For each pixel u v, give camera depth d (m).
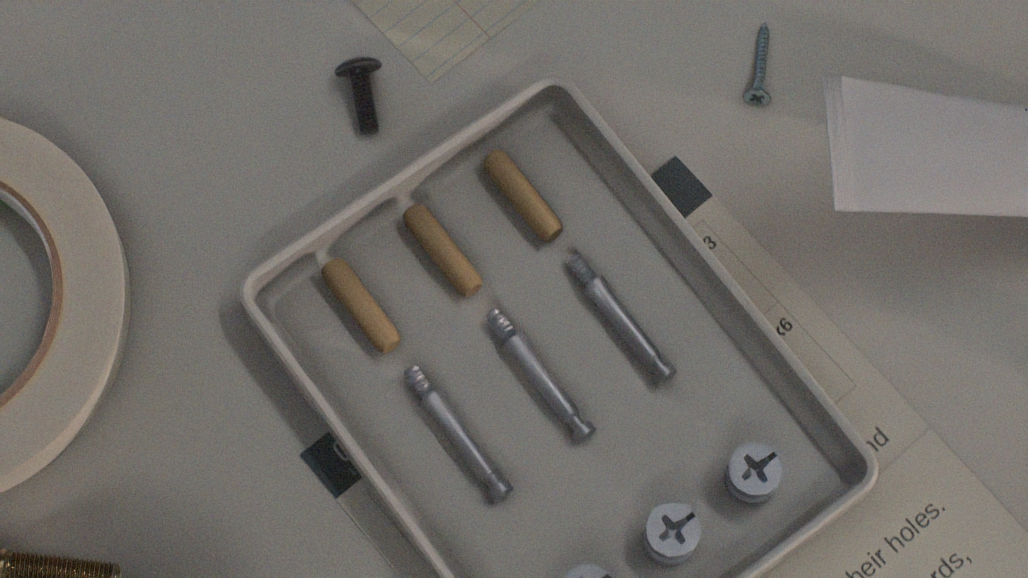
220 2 0.604
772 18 0.604
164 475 0.553
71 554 0.545
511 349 0.557
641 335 0.558
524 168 0.582
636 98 0.594
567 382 0.560
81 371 0.550
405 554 0.546
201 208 0.581
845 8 0.606
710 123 0.592
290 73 0.596
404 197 0.576
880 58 0.600
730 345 0.564
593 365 0.562
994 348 0.569
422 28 0.601
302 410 0.560
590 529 0.546
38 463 0.548
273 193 0.583
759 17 0.604
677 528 0.537
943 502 0.552
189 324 0.568
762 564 0.530
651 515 0.534
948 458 0.557
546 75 0.597
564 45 0.600
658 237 0.575
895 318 0.572
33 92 0.593
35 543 0.546
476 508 0.547
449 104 0.593
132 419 0.559
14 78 0.595
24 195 0.569
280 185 0.583
